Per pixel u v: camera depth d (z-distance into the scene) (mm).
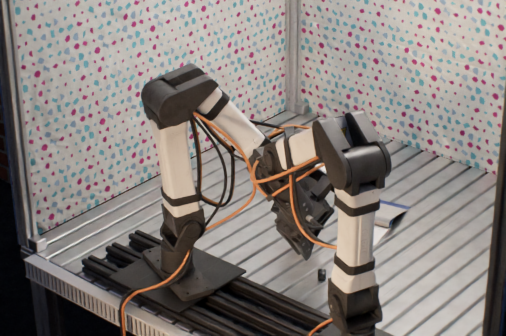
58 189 2642
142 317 2353
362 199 1998
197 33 2843
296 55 3133
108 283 2448
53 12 2476
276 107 3172
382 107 3019
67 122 2602
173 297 2343
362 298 2098
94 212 2723
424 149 2979
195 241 2357
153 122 2256
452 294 2404
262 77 3087
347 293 2076
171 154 2270
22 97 2441
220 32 2906
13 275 3885
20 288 3816
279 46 3104
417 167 2902
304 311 2305
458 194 2776
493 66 2755
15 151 2478
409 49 2897
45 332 2681
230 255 2551
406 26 2878
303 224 2197
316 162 2042
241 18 2952
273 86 3135
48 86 2528
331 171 1994
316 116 3170
